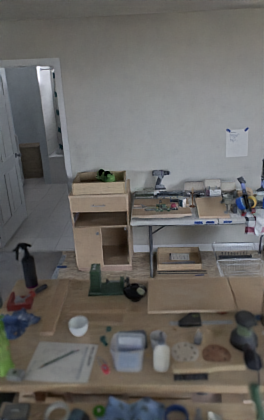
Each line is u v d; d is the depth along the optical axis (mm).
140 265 3923
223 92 3545
